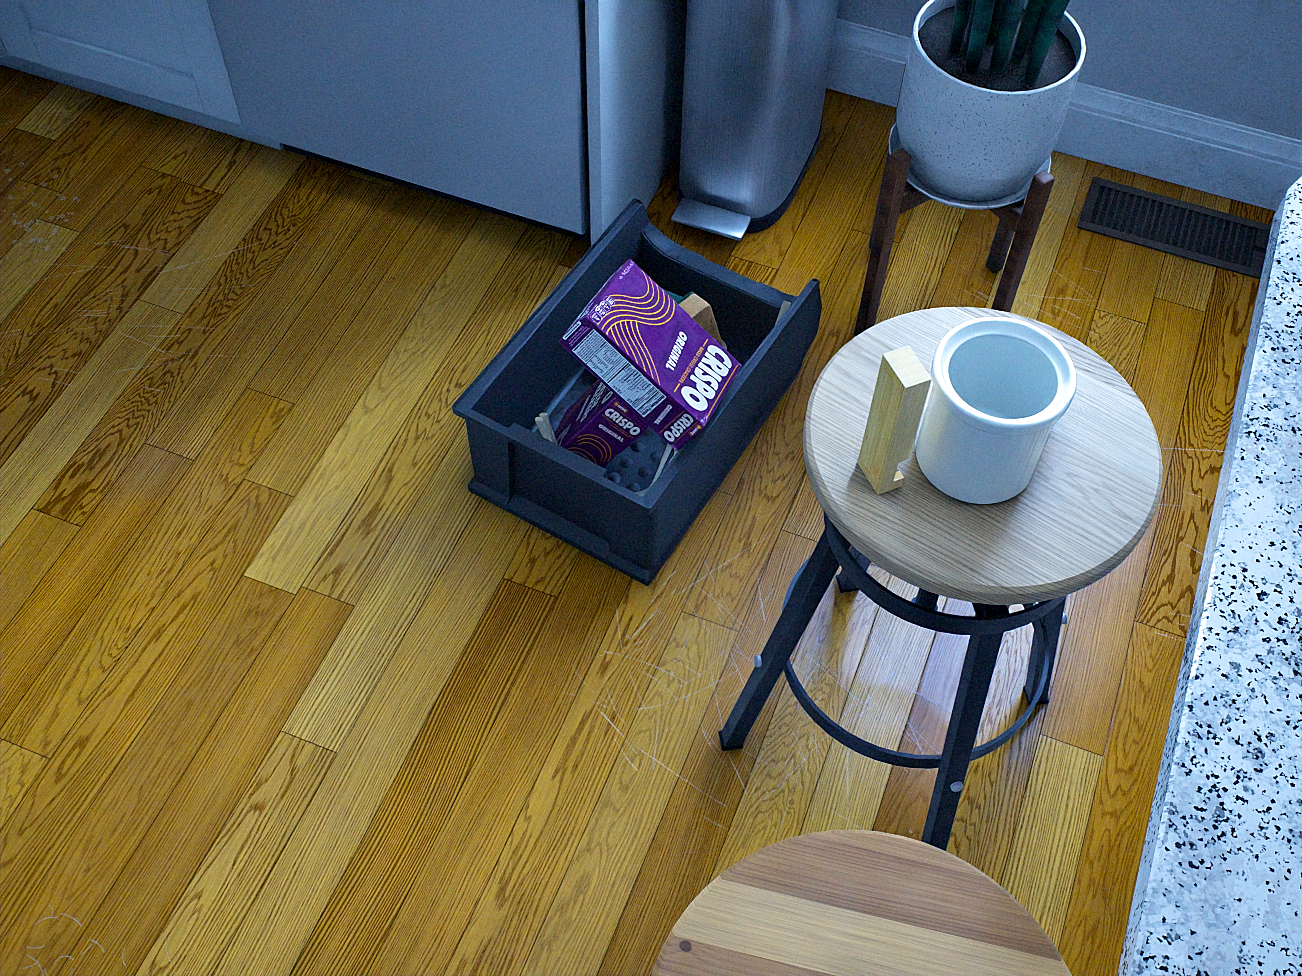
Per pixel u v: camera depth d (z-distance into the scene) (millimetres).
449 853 1739
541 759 1812
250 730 1825
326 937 1678
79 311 2219
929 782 1807
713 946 1086
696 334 1908
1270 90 2254
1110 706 1873
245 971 1654
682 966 1077
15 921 1680
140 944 1668
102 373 2151
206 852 1733
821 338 2223
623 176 2189
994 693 1880
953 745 1530
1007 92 1790
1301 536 933
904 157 1916
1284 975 770
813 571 1495
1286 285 1061
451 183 2201
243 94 2221
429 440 2094
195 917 1688
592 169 2078
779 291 2139
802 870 1122
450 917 1695
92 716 1831
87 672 1867
